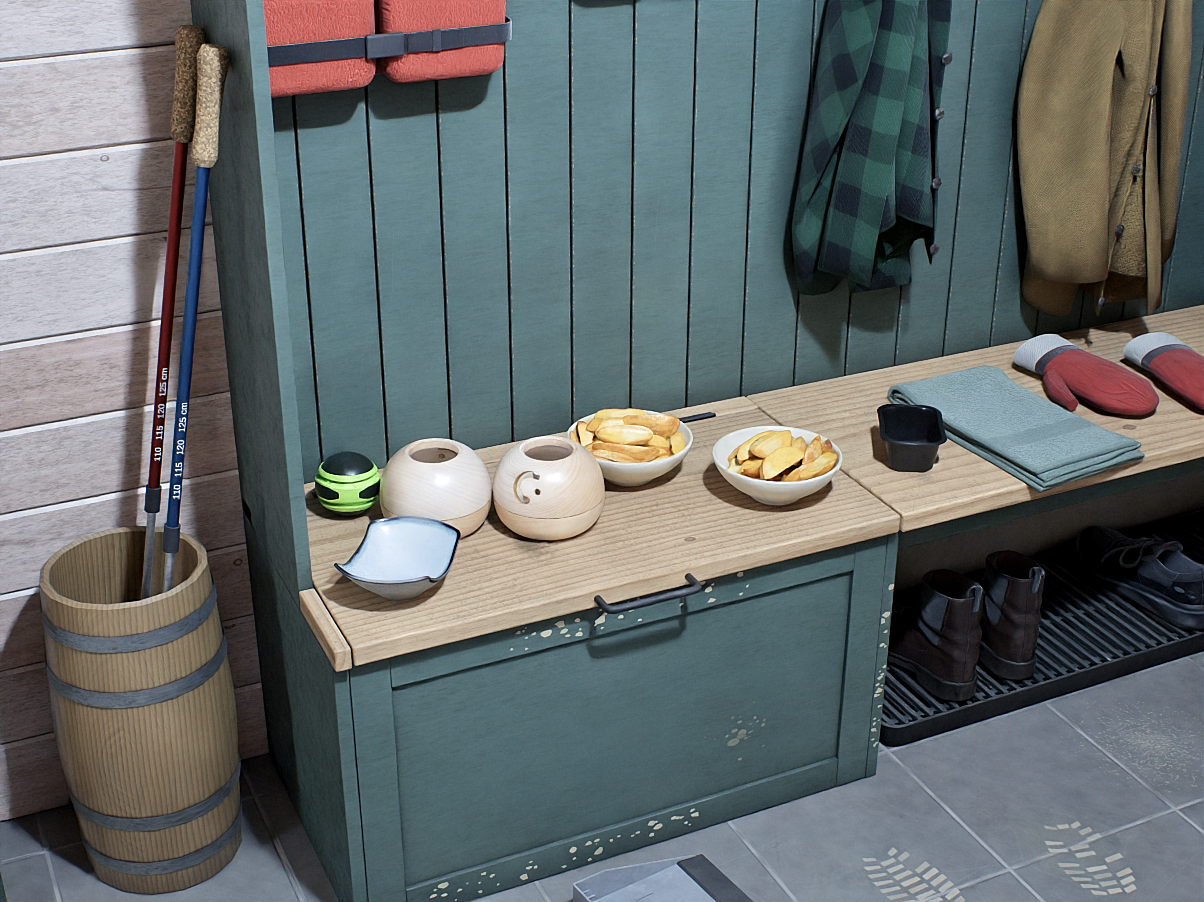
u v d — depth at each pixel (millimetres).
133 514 2254
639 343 2482
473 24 2070
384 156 2186
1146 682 2692
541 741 2166
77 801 2190
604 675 2167
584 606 2075
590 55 2256
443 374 2358
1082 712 2616
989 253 2710
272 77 1990
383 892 2144
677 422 2348
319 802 2207
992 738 2554
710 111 2373
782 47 2382
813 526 2220
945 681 2569
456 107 2202
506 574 2104
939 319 2721
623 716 2211
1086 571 2926
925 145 2355
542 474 2136
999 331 2790
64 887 2237
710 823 2358
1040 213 2604
